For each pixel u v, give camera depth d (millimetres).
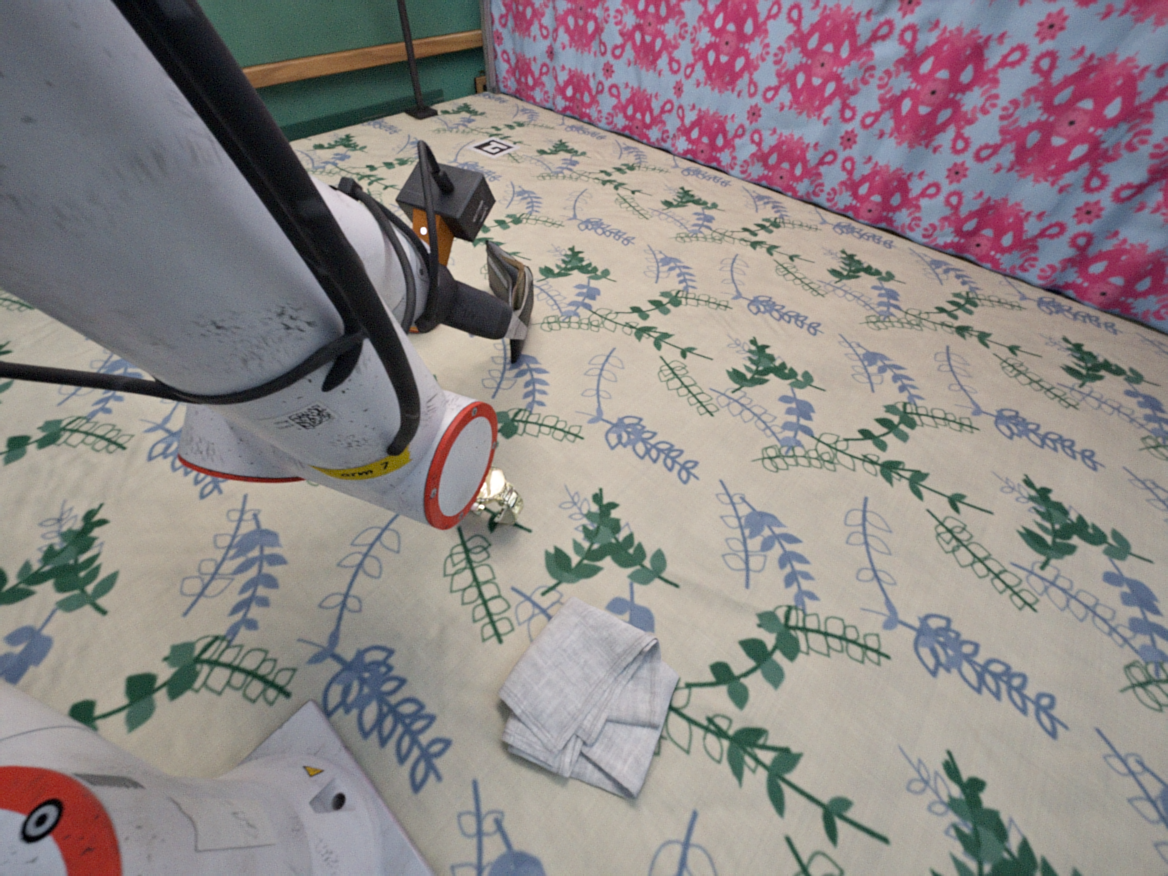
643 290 725
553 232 826
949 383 621
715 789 332
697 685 375
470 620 398
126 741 333
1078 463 543
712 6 872
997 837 322
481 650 383
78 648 369
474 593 413
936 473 523
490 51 1241
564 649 366
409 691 362
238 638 380
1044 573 452
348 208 279
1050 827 327
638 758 331
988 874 310
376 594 408
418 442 225
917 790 337
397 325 197
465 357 608
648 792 329
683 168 1034
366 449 200
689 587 426
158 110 89
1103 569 457
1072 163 684
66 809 143
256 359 135
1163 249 670
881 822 325
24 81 74
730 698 370
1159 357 681
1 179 80
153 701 349
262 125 63
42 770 149
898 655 397
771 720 361
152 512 447
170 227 99
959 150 763
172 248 102
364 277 87
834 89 816
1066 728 367
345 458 200
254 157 65
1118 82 620
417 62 1250
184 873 159
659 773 337
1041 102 675
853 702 372
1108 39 608
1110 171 668
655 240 825
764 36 846
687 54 952
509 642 388
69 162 83
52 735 190
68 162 83
